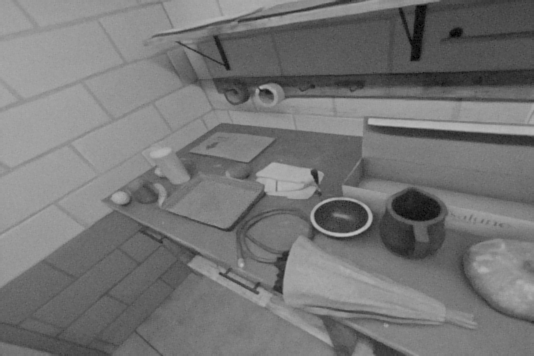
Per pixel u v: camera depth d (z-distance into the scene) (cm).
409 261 62.4
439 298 54.6
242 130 140.5
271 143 122.4
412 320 48.9
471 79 74.9
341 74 95.8
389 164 80.5
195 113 141.6
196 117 142.8
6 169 88.4
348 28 83.2
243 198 93.6
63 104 95.8
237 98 133.5
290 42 96.5
